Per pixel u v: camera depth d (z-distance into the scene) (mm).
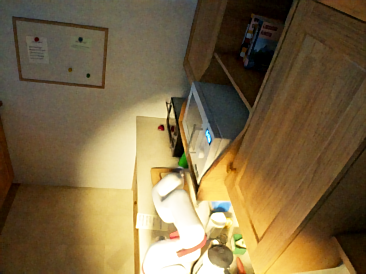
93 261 2060
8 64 1770
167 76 2046
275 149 760
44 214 2278
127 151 2436
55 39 1720
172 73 2038
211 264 1096
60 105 2040
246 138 937
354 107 499
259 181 831
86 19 1690
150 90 2096
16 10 1572
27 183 2479
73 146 2302
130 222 2435
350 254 647
